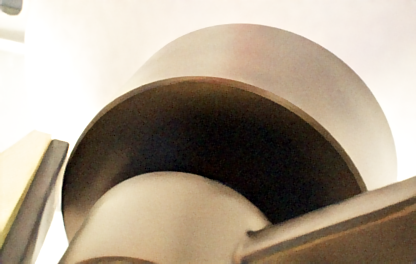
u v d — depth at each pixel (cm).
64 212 10.8
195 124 10.0
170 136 10.1
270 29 11.0
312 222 8.4
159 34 11.8
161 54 11.0
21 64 57.8
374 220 8.0
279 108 9.7
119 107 10.2
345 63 11.0
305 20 11.2
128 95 10.1
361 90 10.9
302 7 11.3
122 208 9.0
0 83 56.8
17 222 9.4
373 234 8.1
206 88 9.8
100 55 12.5
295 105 9.7
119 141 10.3
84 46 12.7
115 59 12.2
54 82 13.4
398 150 11.5
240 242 8.8
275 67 10.2
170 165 10.3
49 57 13.4
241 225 9.0
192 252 8.4
